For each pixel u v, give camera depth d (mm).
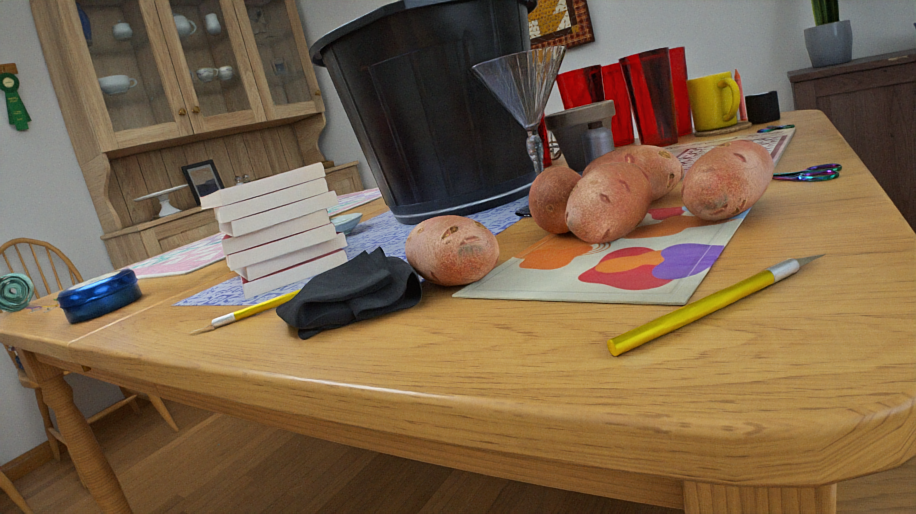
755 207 390
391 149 659
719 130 854
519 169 680
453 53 599
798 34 1754
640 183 375
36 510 1598
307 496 1399
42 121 2059
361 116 667
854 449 150
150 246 2021
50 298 1033
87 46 1944
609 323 262
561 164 973
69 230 2136
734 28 1864
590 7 2122
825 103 1449
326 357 315
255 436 1811
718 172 341
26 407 1931
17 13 1969
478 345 277
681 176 482
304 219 544
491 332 290
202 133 2384
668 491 270
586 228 355
